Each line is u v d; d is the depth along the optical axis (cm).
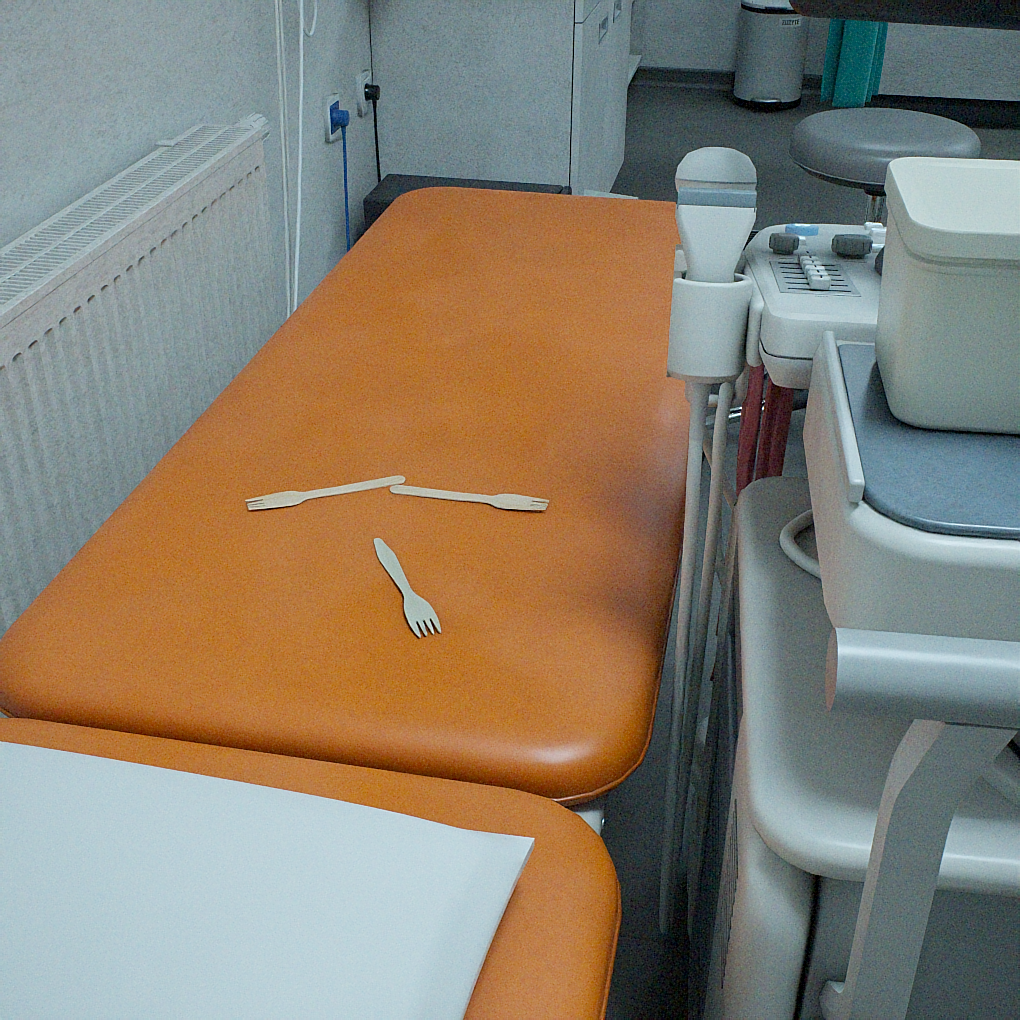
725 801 96.7
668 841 117.9
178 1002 66.8
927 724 53.9
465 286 175.5
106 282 154.5
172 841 76.3
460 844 79.4
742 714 87.3
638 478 131.8
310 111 253.5
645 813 165.6
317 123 258.1
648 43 492.2
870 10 85.0
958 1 83.0
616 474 132.4
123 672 104.6
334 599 112.6
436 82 286.7
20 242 152.0
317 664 105.3
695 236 90.9
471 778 97.9
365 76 281.0
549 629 109.5
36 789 80.4
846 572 66.8
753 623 89.0
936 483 66.4
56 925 70.7
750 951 76.2
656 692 108.5
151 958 69.0
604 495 128.8
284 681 103.6
